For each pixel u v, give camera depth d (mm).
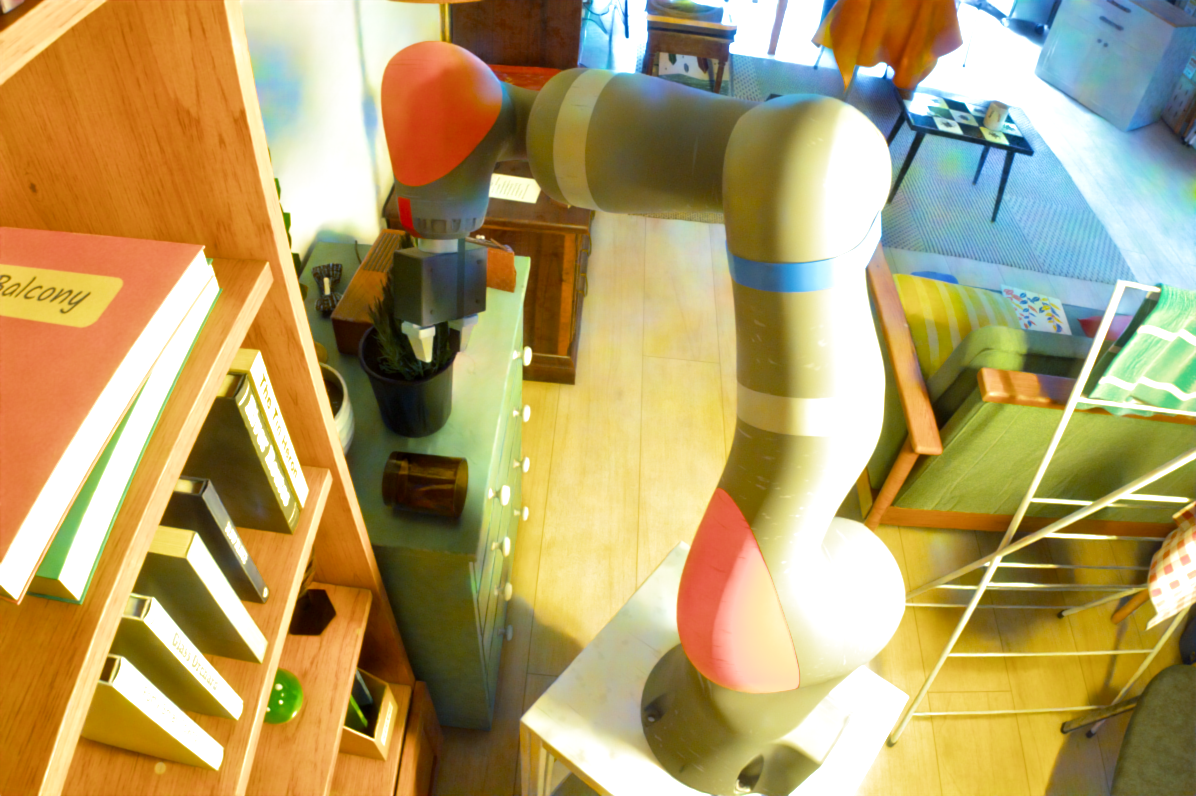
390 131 766
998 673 1771
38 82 439
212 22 415
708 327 2519
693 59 3288
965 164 3458
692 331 2500
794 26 4423
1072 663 1792
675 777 964
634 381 2334
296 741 824
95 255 467
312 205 1392
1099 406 1245
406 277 830
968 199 3237
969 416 1412
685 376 2365
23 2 260
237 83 448
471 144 766
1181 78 4167
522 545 1934
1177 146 4129
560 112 665
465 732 1606
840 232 554
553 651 1753
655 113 649
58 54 424
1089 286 2917
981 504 1703
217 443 603
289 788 787
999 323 1816
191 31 419
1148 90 3892
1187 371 1119
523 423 2194
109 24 411
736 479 694
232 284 540
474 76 742
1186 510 996
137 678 433
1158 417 1333
